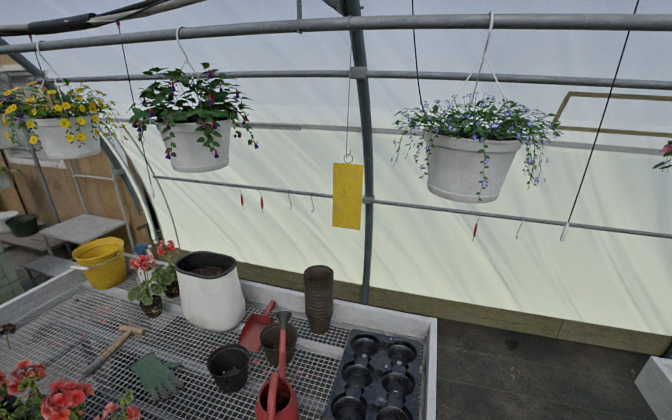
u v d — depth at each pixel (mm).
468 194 783
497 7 1038
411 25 748
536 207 1801
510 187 1762
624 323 1999
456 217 2020
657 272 1811
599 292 1993
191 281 1156
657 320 1924
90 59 1759
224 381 949
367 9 1161
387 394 932
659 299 1890
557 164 1571
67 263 2626
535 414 1674
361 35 1217
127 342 1179
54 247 2827
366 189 1999
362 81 1410
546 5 990
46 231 2657
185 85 946
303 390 1838
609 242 1799
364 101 1509
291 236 2556
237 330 1291
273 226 2561
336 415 929
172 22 1403
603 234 1780
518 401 1753
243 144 2100
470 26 715
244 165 2251
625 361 1996
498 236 2011
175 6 976
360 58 1307
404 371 1034
